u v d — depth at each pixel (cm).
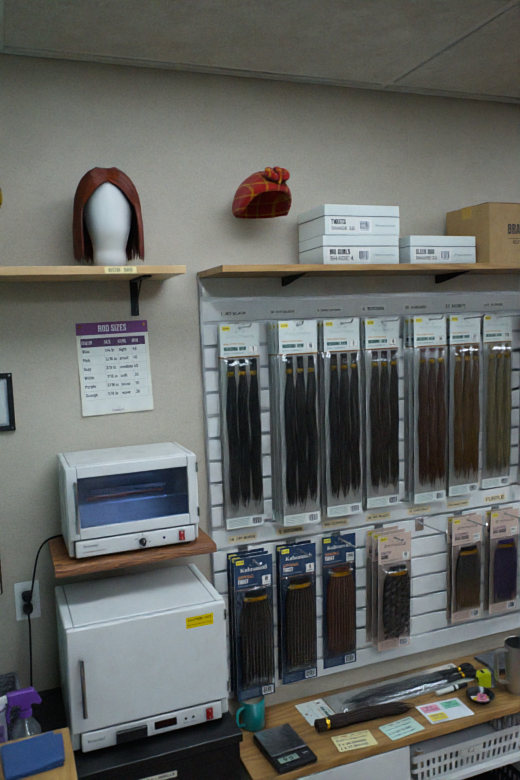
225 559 221.4
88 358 203.0
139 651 173.5
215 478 218.2
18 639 201.7
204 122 210.7
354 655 241.0
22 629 201.9
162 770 172.0
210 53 193.3
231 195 215.5
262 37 183.8
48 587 203.7
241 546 224.1
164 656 176.0
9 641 200.8
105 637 170.1
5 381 194.3
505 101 249.5
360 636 242.1
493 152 250.2
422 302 241.4
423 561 249.5
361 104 229.5
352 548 235.7
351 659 240.7
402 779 212.8
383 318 229.8
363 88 229.4
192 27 176.0
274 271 195.2
